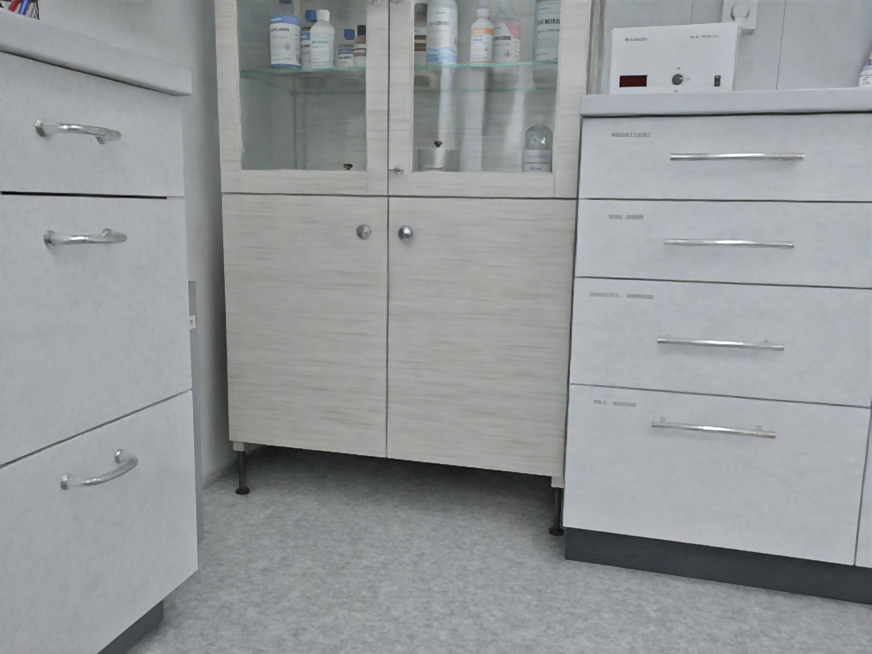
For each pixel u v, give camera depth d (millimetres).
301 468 1952
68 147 880
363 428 1637
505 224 1485
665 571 1427
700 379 1286
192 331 1441
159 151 1045
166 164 1062
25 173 821
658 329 1291
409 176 1521
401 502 1742
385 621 1247
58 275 875
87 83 904
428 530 1595
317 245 1598
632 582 1394
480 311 1526
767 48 1690
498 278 1506
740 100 1180
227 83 1593
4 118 791
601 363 1326
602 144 1268
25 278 829
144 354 1039
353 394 1631
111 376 975
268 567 1423
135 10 1470
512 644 1190
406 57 1485
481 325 1531
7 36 766
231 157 1618
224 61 1587
